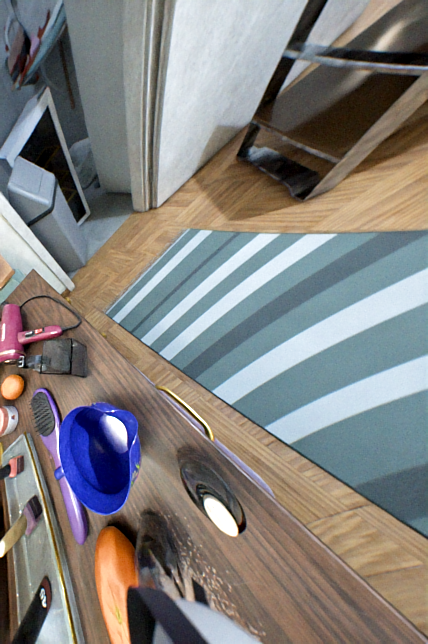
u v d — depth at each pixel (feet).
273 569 0.620
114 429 0.920
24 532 0.877
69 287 4.812
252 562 0.635
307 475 2.009
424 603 1.757
